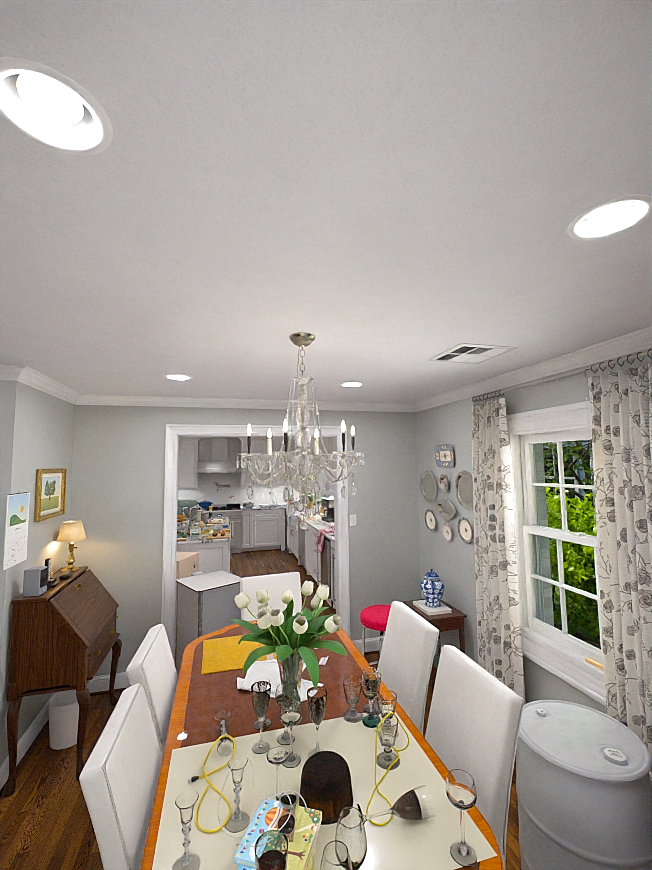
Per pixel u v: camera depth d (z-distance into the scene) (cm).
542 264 125.0
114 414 346.4
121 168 82.2
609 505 196.0
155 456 352.1
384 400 391.7
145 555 343.0
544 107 69.5
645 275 133.5
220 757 147.7
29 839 197.6
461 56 60.5
